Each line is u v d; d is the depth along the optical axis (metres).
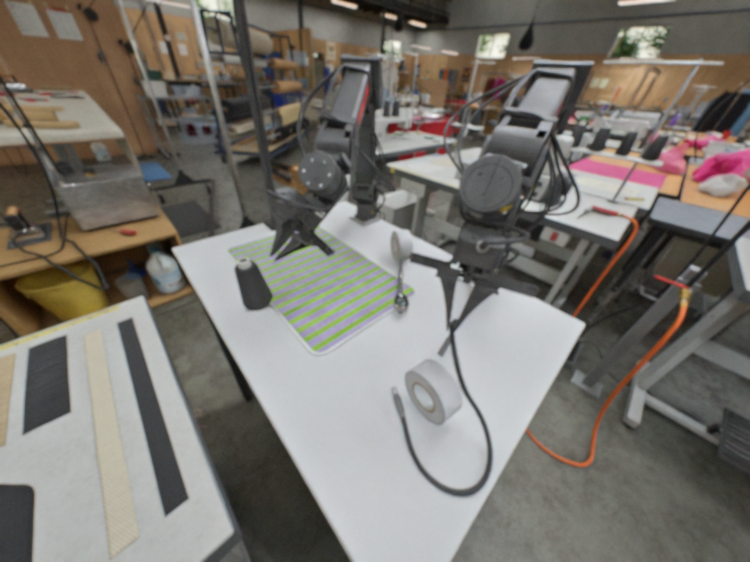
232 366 1.008
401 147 2.091
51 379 0.431
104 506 0.313
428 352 0.491
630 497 0.972
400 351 0.489
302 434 0.367
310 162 0.416
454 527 0.299
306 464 0.340
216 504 0.322
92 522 0.303
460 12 13.008
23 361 0.457
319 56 11.895
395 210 2.059
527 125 0.344
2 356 0.462
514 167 0.272
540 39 11.284
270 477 0.958
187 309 1.593
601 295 1.812
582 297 1.906
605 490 0.985
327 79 0.546
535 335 0.540
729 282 1.593
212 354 1.354
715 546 0.878
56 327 0.517
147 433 0.377
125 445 0.366
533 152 0.314
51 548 0.285
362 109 0.542
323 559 0.804
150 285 1.719
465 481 0.335
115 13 3.404
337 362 0.463
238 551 0.735
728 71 8.389
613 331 1.650
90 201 1.372
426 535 0.293
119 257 1.791
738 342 1.636
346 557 0.810
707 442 1.145
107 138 1.529
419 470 0.338
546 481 0.997
